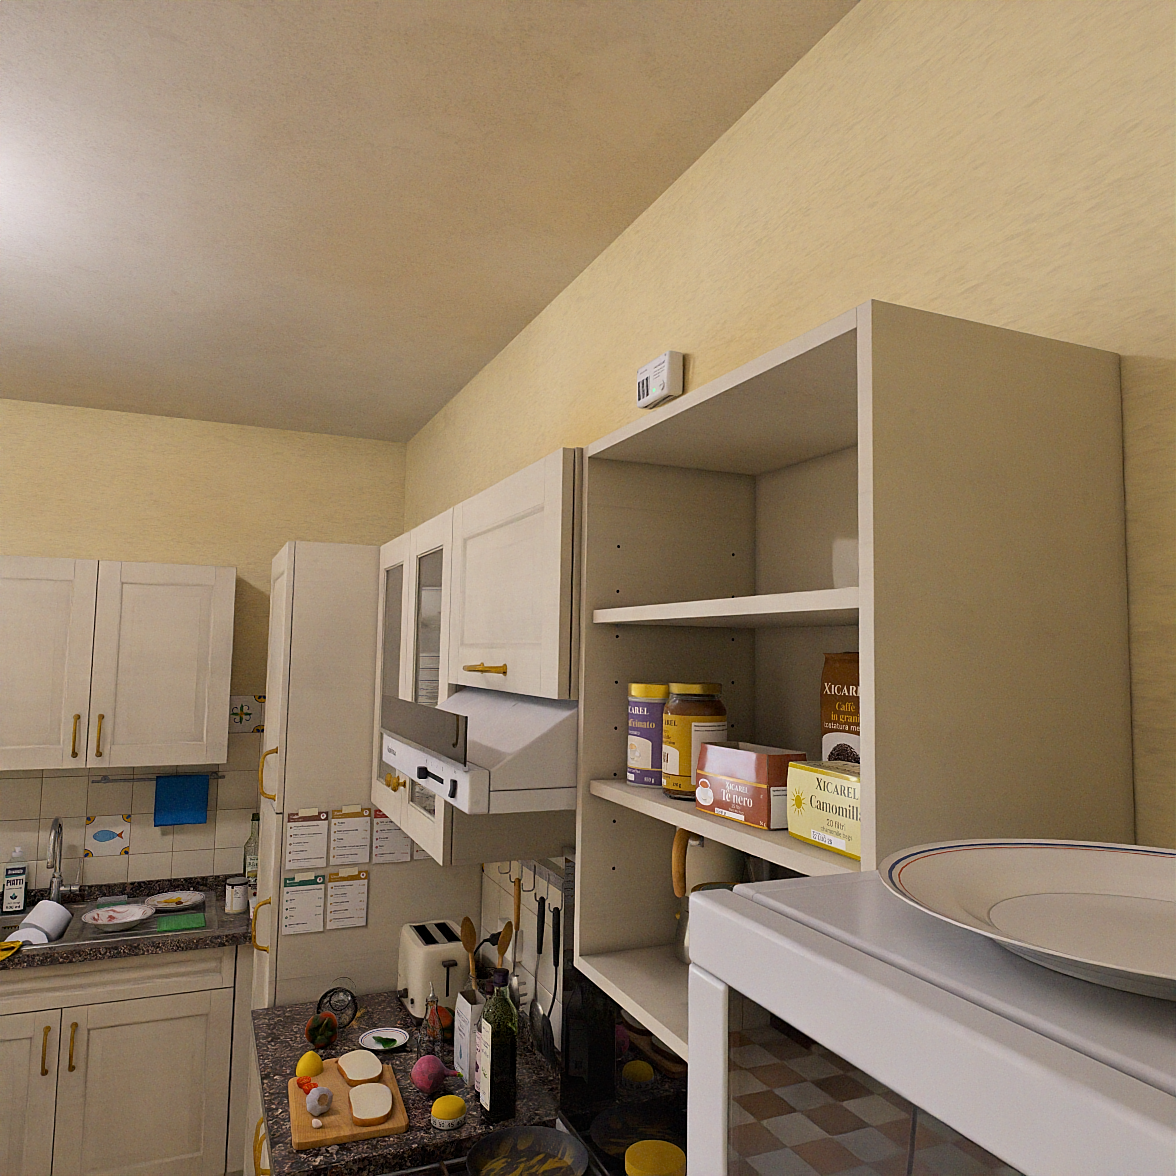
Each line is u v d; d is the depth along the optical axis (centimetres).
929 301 108.0
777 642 129.5
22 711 298.8
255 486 364.7
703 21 127.2
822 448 117.8
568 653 124.7
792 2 123.2
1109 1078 29.5
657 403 168.5
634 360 183.1
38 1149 271.6
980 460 76.4
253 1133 256.1
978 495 76.0
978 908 45.9
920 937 43.5
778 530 130.6
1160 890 49.6
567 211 182.8
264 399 326.0
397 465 388.8
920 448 73.7
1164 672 79.6
